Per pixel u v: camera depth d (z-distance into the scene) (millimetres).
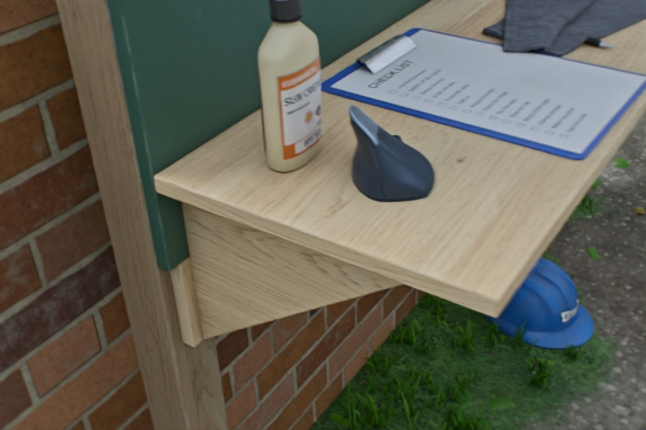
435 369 1836
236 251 802
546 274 1893
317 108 759
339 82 921
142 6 693
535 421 1697
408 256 643
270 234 709
